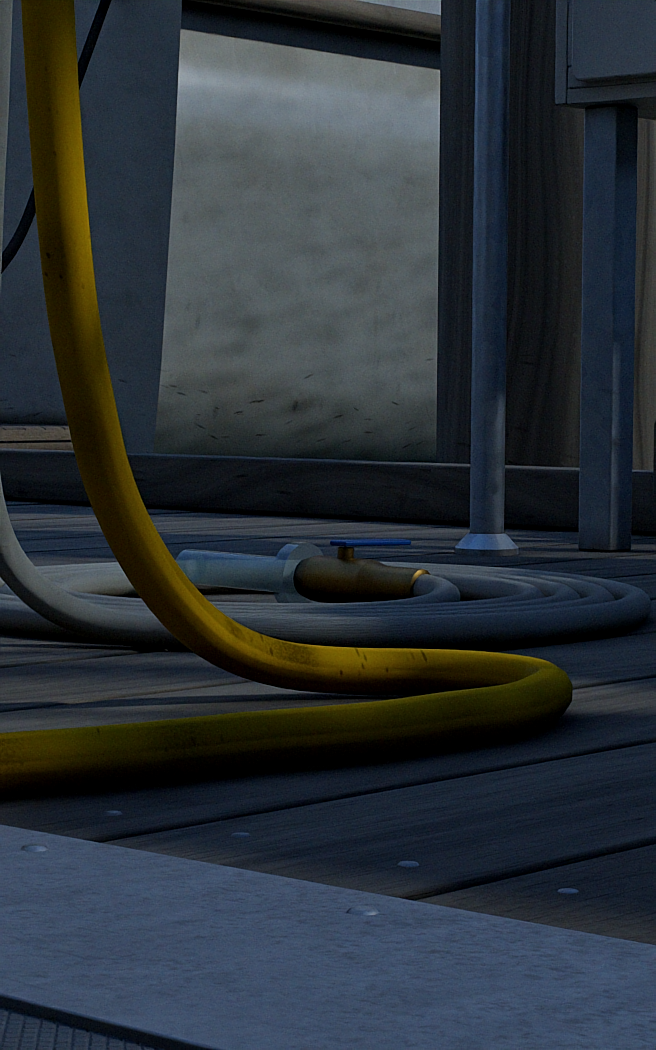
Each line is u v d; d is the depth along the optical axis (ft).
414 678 4.325
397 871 2.798
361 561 5.860
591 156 8.197
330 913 2.510
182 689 4.491
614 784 3.425
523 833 3.043
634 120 8.205
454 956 2.325
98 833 3.022
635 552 8.233
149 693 4.429
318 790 3.357
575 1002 2.154
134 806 3.218
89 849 2.845
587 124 8.203
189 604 4.127
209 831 3.040
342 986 2.205
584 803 3.266
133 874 2.702
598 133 8.175
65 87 3.816
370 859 2.868
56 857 2.795
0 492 5.064
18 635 5.366
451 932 2.427
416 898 2.692
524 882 2.737
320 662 4.301
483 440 8.043
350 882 2.734
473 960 2.309
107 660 4.909
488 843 2.974
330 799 3.323
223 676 4.655
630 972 2.266
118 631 5.093
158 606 4.111
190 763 3.386
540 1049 2.000
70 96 3.824
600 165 8.175
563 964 2.296
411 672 4.326
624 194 8.181
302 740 3.500
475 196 8.032
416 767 3.566
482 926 2.455
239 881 2.668
